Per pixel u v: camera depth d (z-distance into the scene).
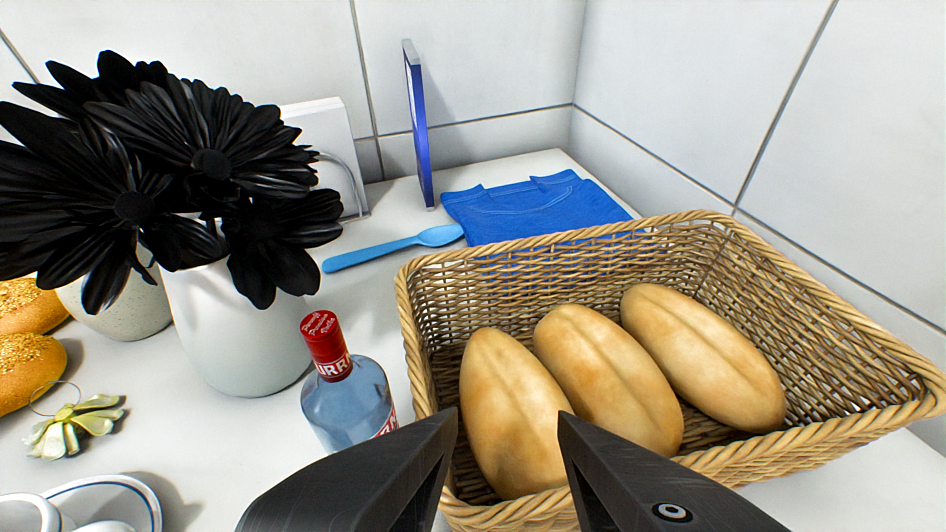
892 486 0.258
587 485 0.111
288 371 0.310
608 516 0.103
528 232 0.453
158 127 0.220
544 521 0.190
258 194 0.218
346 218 0.495
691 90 0.402
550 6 0.507
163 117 0.223
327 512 0.068
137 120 0.219
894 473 0.263
